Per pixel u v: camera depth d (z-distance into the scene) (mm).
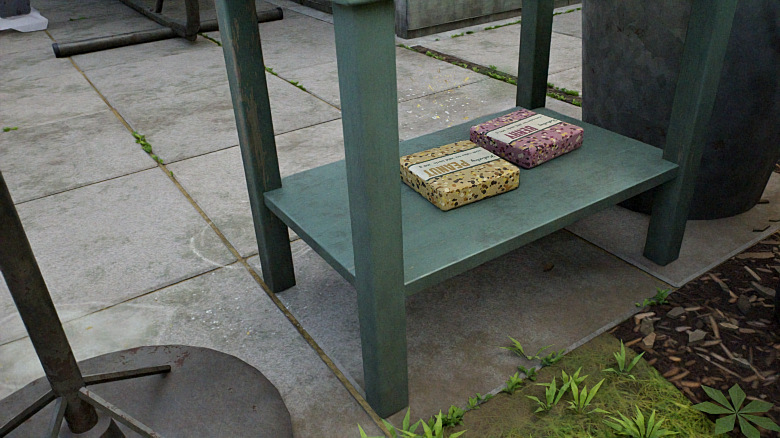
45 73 1913
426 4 2052
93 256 975
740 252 919
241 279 902
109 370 712
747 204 999
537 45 959
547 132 847
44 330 504
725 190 960
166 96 1667
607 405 670
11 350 786
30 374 747
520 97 1019
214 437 619
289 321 815
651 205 1002
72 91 1737
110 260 963
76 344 791
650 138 943
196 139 1384
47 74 1902
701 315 792
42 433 631
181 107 1578
